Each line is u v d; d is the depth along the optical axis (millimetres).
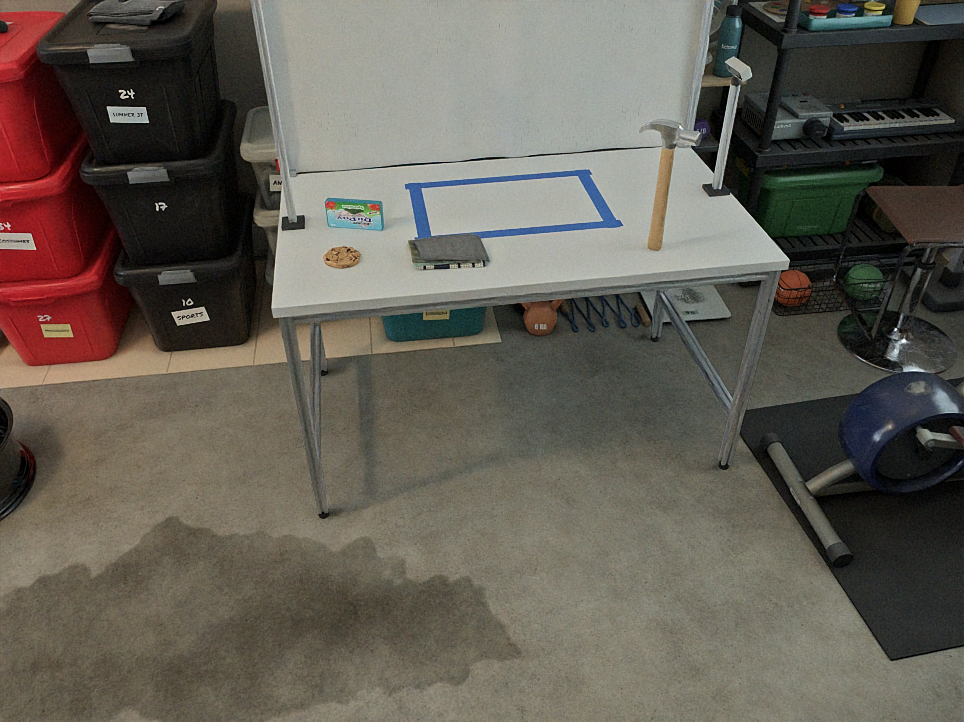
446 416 2654
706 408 2669
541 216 2179
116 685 1920
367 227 2129
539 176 2372
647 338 2977
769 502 2345
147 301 2772
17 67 2244
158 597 2113
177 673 1942
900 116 3111
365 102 2311
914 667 1931
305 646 1995
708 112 3361
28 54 2313
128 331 3045
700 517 2304
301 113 2307
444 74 2295
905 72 3371
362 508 2346
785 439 2541
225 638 2016
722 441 2411
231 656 1976
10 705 1884
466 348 2943
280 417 2660
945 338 2928
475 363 2873
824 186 3186
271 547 2238
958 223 2549
